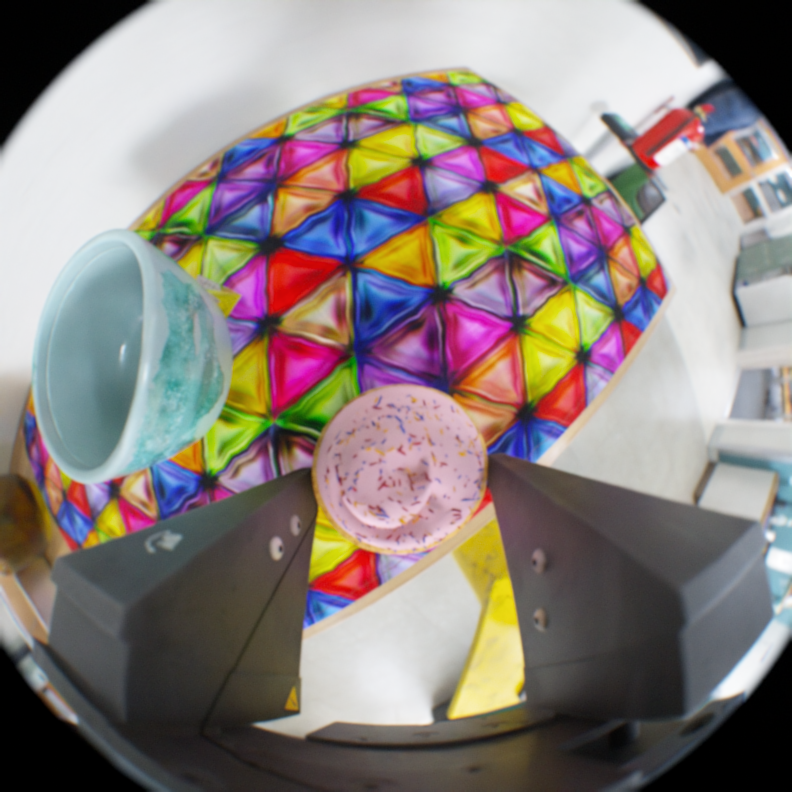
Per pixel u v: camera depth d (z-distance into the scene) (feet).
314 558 0.426
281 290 0.422
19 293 0.189
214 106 0.290
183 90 0.200
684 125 0.795
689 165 4.692
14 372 0.264
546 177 0.473
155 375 0.200
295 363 0.425
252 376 0.418
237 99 0.310
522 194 0.466
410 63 0.416
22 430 0.332
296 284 0.425
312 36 0.228
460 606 3.487
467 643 3.503
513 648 0.630
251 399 0.419
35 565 0.246
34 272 0.208
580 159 0.489
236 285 0.416
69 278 0.184
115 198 0.299
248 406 0.419
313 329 0.427
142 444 0.208
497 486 0.308
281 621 0.187
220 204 0.409
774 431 2.111
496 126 0.465
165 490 0.401
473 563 1.237
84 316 0.249
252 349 0.418
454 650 3.484
